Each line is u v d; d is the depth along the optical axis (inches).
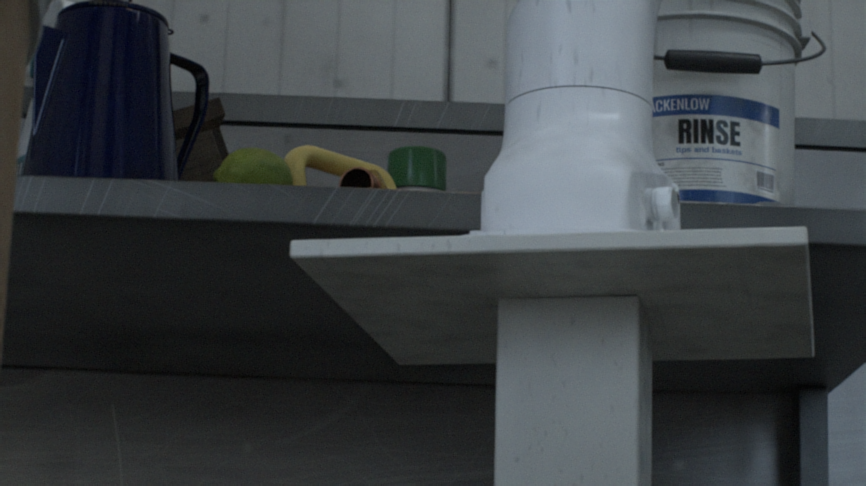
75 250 70.27
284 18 95.93
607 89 56.61
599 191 52.61
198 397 90.88
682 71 72.76
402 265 52.42
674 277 52.91
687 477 91.09
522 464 54.13
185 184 66.47
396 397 91.37
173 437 90.34
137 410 90.57
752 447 91.61
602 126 55.78
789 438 91.80
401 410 91.23
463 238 51.18
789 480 91.28
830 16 97.48
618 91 56.74
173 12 95.73
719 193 71.60
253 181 69.06
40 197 66.09
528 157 53.82
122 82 70.82
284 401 91.05
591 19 57.05
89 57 70.99
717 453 91.45
